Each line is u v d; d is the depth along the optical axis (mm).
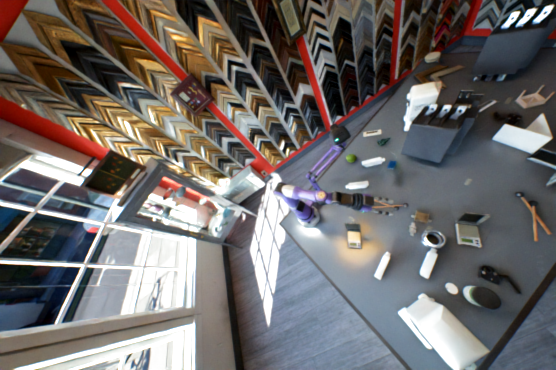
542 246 525
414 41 1785
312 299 1513
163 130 1527
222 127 1711
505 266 546
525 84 780
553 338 824
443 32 1802
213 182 2210
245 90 1527
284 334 1481
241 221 2501
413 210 772
